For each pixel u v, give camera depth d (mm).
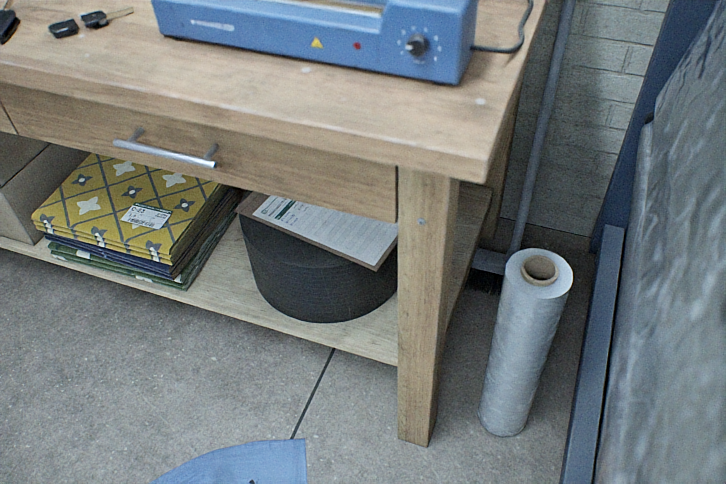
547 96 1322
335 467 1358
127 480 1355
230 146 908
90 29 922
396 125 739
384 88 792
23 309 1683
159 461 1381
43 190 1547
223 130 889
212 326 1623
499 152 1562
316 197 920
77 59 866
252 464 1365
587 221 1748
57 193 1481
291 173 902
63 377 1535
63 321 1651
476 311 1625
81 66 853
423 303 1007
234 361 1549
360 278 1289
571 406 1435
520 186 1744
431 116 749
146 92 812
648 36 1335
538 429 1400
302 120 753
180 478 1343
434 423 1394
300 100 781
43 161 1526
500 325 1133
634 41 1353
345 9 797
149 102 823
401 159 738
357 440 1398
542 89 1511
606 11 1329
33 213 1439
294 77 816
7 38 907
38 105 1000
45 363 1564
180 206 1435
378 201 879
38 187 1530
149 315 1654
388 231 1290
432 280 958
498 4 929
